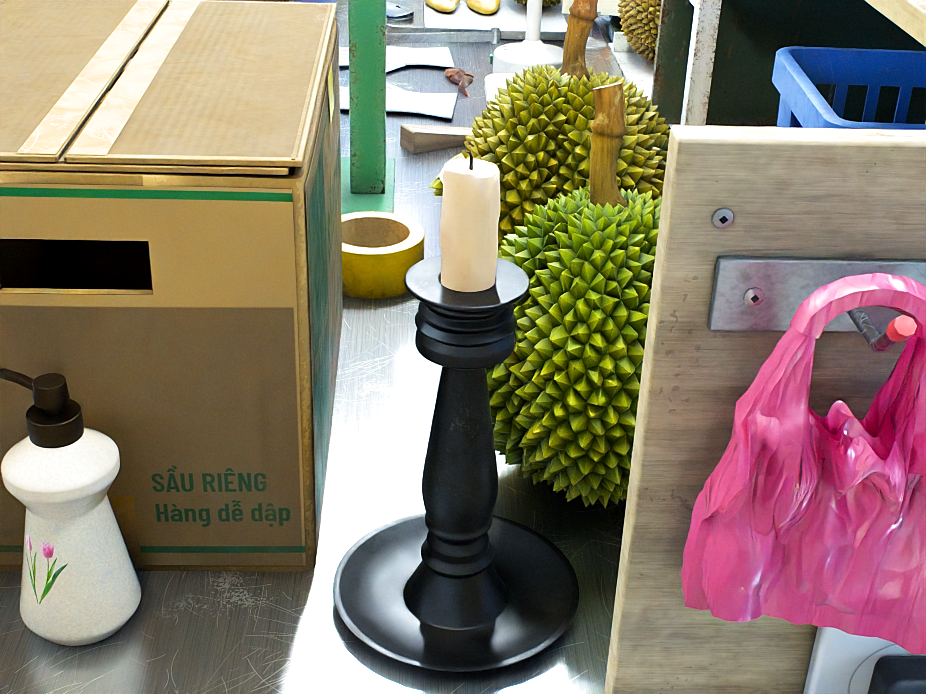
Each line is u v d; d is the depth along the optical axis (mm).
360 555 854
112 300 742
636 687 570
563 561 852
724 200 455
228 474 807
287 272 741
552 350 834
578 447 852
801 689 574
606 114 841
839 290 438
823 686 561
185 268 735
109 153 709
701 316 478
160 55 880
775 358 461
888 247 466
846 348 487
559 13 2154
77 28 937
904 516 480
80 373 765
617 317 820
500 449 926
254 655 778
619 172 1048
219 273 738
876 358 489
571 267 825
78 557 750
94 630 768
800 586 500
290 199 719
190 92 811
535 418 863
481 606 806
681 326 480
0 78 824
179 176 709
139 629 795
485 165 692
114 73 841
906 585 493
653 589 542
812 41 1637
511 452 902
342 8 2200
